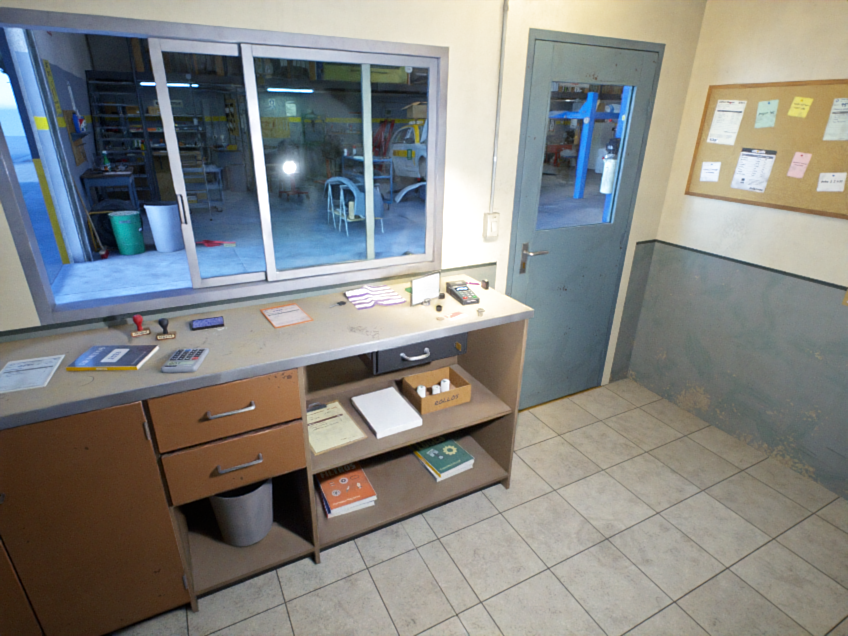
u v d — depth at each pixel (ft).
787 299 7.872
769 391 8.366
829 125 6.964
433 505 7.278
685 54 8.409
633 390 10.612
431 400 6.985
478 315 6.200
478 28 6.527
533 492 7.672
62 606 4.874
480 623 5.671
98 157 26.210
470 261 7.870
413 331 5.737
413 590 6.054
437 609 5.825
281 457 5.446
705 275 9.035
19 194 5.075
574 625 5.666
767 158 7.745
